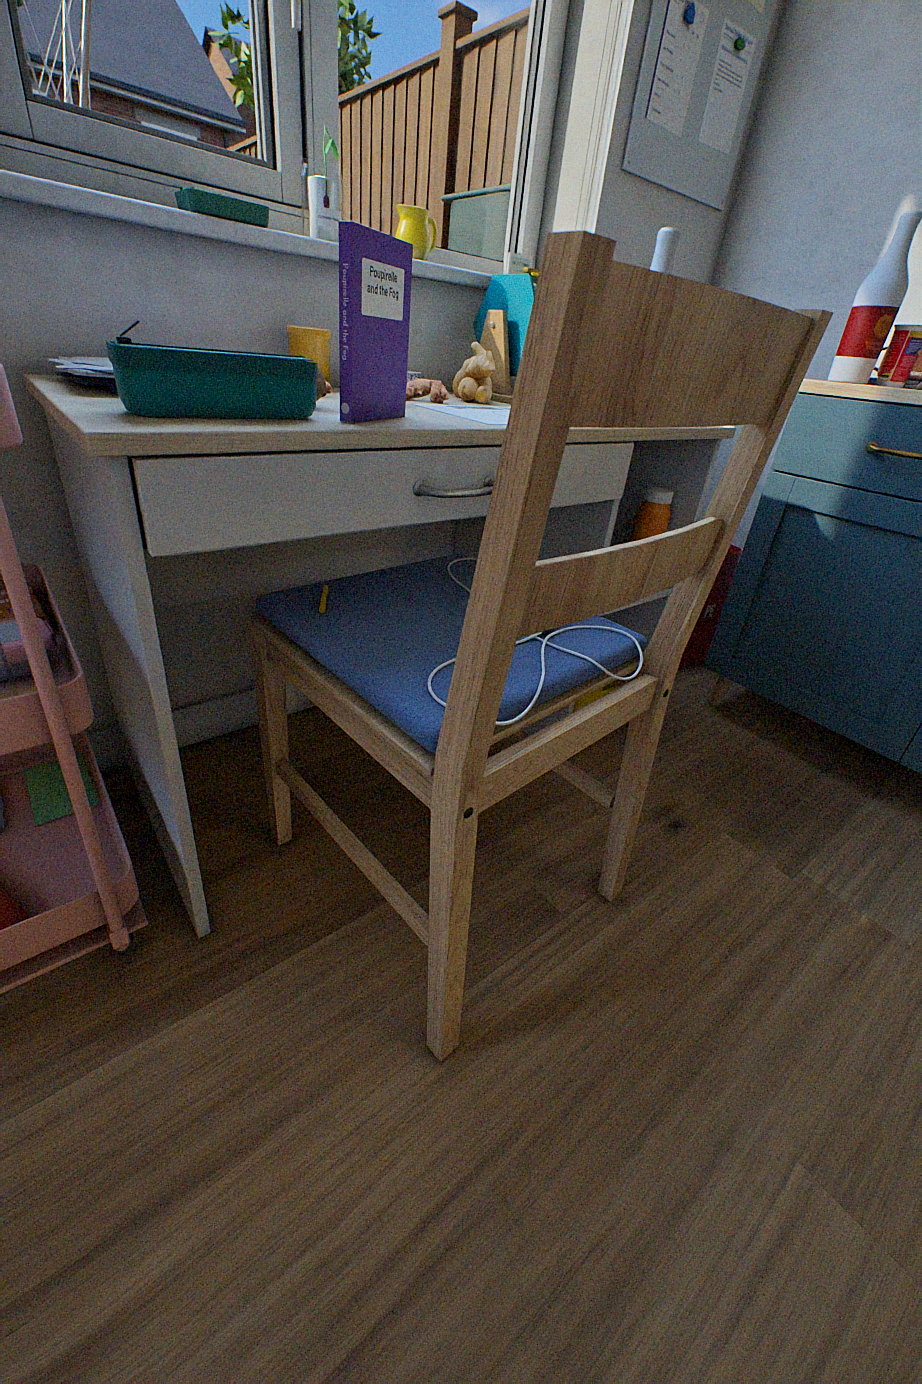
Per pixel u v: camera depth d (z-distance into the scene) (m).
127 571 0.582
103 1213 0.594
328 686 0.687
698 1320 0.567
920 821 1.244
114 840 0.861
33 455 0.877
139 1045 0.728
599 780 1.266
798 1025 0.828
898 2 1.255
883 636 1.191
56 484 0.910
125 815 1.053
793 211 1.487
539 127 1.343
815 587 1.271
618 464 0.969
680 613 0.748
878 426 1.112
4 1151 0.630
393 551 1.328
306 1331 0.537
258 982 0.809
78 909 0.710
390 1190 0.628
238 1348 0.525
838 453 1.173
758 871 1.075
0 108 0.842
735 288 1.632
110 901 0.715
